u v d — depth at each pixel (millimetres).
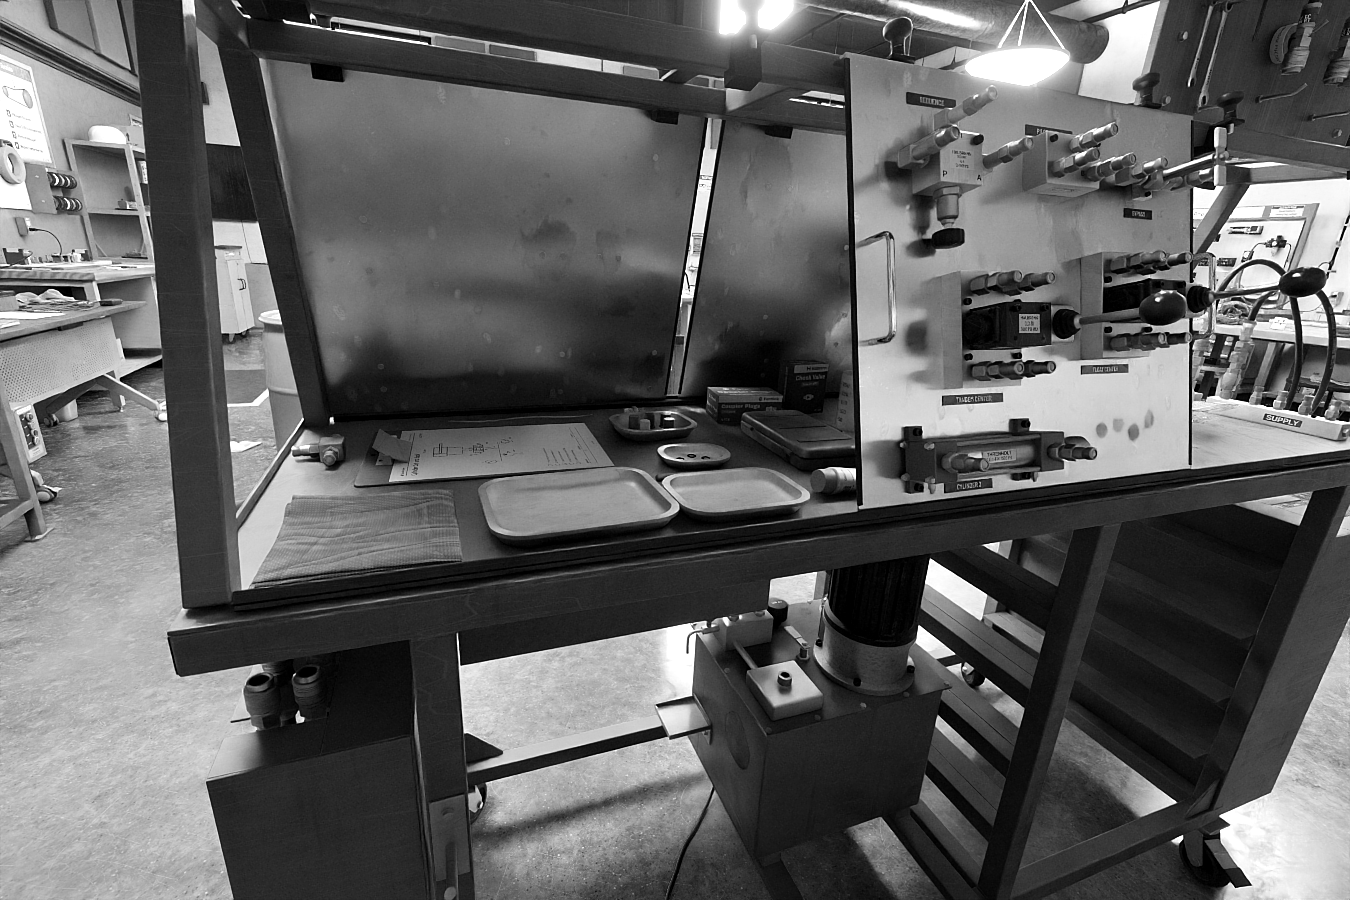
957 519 717
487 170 857
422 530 613
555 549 599
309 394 909
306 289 864
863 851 1308
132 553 2352
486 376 1025
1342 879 1302
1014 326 652
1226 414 1303
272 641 480
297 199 803
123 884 1176
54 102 4688
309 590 490
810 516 703
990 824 1041
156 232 466
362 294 892
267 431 3849
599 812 1368
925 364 708
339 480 742
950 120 665
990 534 746
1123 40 7031
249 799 518
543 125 850
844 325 1217
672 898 1195
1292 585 1103
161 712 1592
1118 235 812
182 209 472
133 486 2951
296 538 580
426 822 634
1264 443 1105
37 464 3161
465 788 587
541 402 1086
